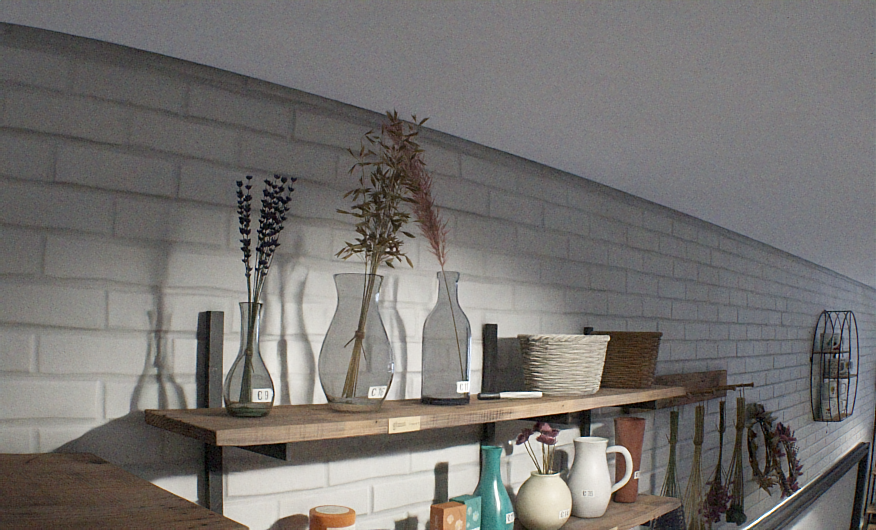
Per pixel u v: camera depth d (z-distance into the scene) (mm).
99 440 930
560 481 1443
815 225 2372
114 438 948
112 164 957
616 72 1070
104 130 948
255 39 972
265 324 1144
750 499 2785
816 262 3546
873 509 5257
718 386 2398
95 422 930
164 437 1008
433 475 1413
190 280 1049
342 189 1270
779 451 2877
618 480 1704
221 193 1090
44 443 868
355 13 891
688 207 2178
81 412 913
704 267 2393
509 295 1597
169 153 1027
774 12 793
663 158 1588
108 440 940
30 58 856
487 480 1320
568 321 1765
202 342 1060
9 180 845
